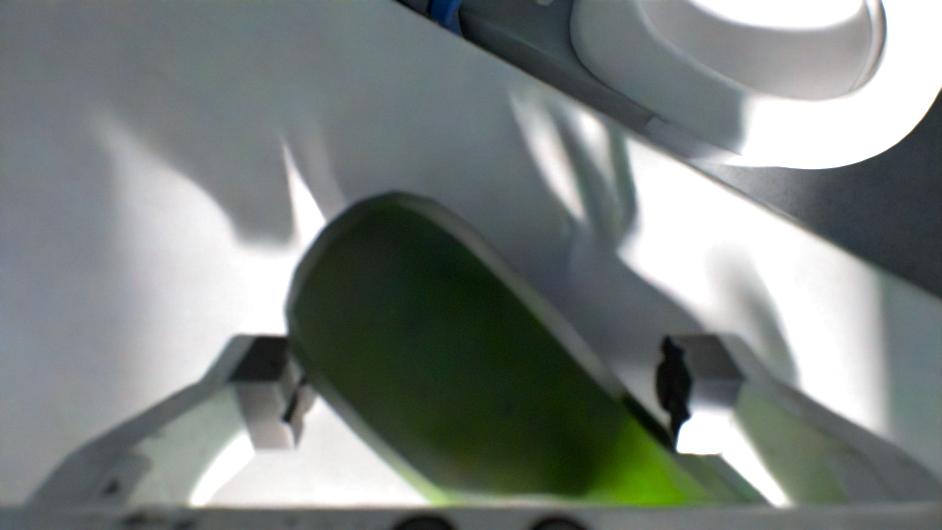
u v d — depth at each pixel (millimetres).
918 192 1009
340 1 143
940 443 133
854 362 135
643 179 139
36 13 142
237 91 141
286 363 97
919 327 136
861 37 652
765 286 136
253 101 140
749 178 1011
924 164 1014
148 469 74
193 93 141
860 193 1009
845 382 134
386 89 141
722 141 572
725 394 92
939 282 995
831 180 1011
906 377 135
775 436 87
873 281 137
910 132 1019
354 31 142
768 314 136
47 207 138
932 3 579
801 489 85
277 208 138
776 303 136
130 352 135
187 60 141
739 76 798
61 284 136
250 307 136
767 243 137
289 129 140
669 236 137
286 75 141
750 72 782
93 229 138
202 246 137
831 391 134
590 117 140
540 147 139
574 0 586
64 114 140
